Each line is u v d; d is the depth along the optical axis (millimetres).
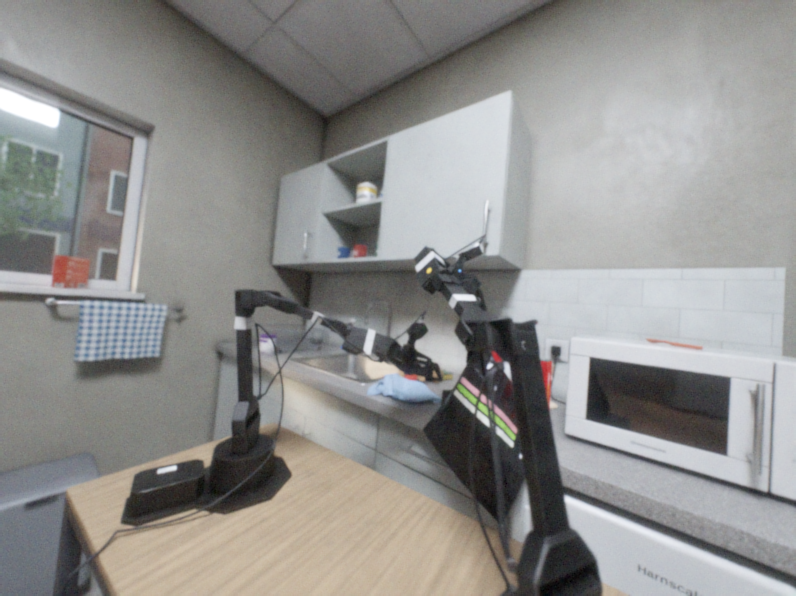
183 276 1575
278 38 1615
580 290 1138
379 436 957
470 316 468
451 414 727
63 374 1246
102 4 1284
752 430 562
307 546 498
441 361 1482
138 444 1458
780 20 884
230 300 1774
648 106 1061
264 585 424
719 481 598
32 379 1180
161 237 1490
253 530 522
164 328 1519
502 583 460
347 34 1555
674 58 1027
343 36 1569
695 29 1000
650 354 661
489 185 1059
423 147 1255
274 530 526
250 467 613
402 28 1496
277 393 1340
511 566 314
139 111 1399
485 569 483
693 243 960
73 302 1198
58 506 1032
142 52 1397
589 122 1171
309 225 1722
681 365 629
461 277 698
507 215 1070
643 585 517
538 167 1277
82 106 1333
